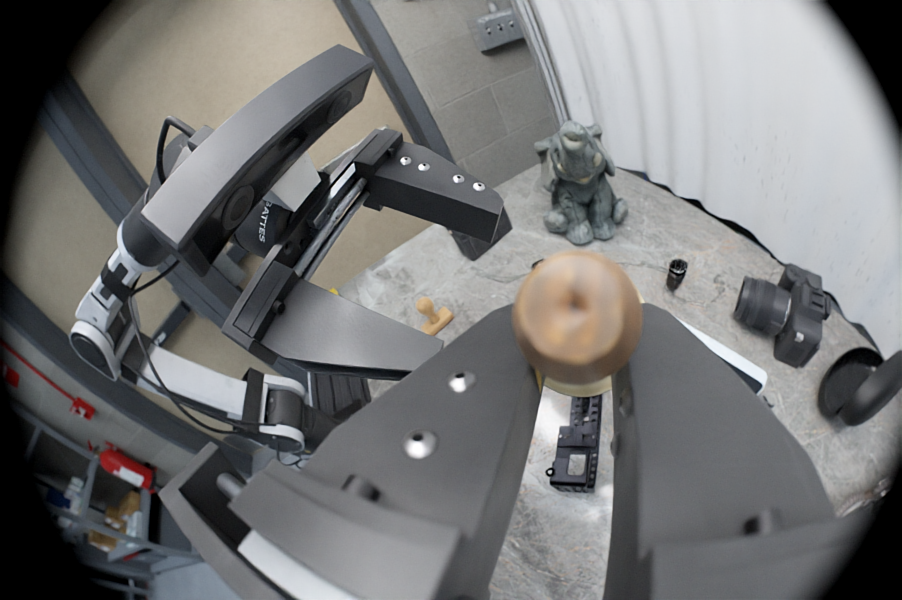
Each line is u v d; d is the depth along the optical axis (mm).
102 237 624
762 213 372
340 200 170
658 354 60
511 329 81
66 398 619
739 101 291
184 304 919
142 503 980
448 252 742
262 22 578
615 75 506
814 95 159
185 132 83
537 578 270
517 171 1138
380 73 833
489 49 816
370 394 563
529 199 754
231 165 81
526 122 1029
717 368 50
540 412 421
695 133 428
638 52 406
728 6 187
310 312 122
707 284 418
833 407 194
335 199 155
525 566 287
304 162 127
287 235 137
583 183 493
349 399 522
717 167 416
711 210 492
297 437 343
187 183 72
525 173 844
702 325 384
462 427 53
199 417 1273
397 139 167
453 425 54
